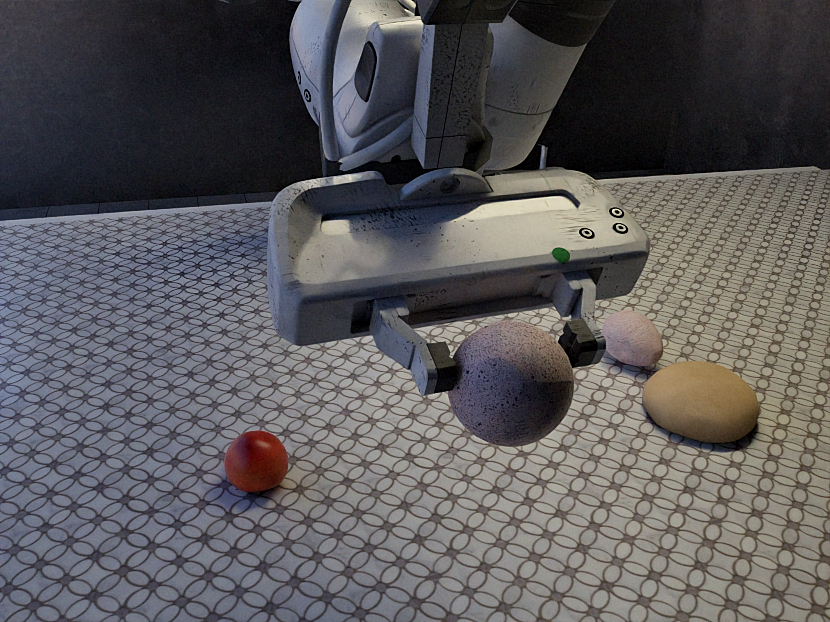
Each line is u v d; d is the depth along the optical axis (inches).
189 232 49.62
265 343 38.44
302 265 15.13
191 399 34.25
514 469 30.92
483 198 17.37
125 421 32.74
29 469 29.95
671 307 42.99
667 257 48.64
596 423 33.68
